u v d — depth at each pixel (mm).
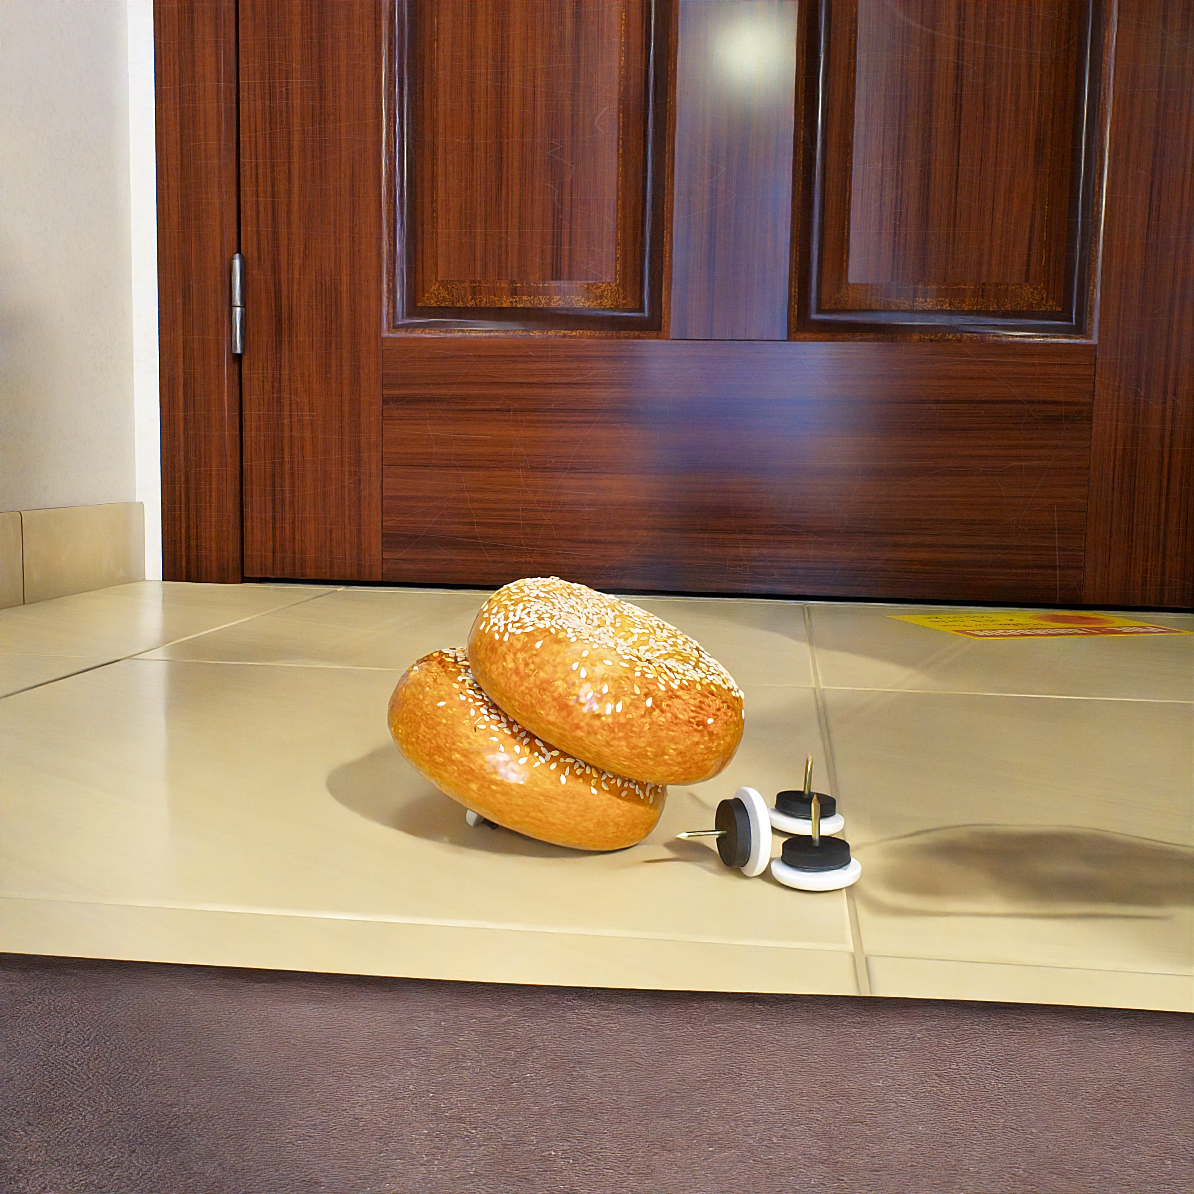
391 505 1348
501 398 1322
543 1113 279
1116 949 409
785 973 384
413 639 1020
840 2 1250
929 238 1257
